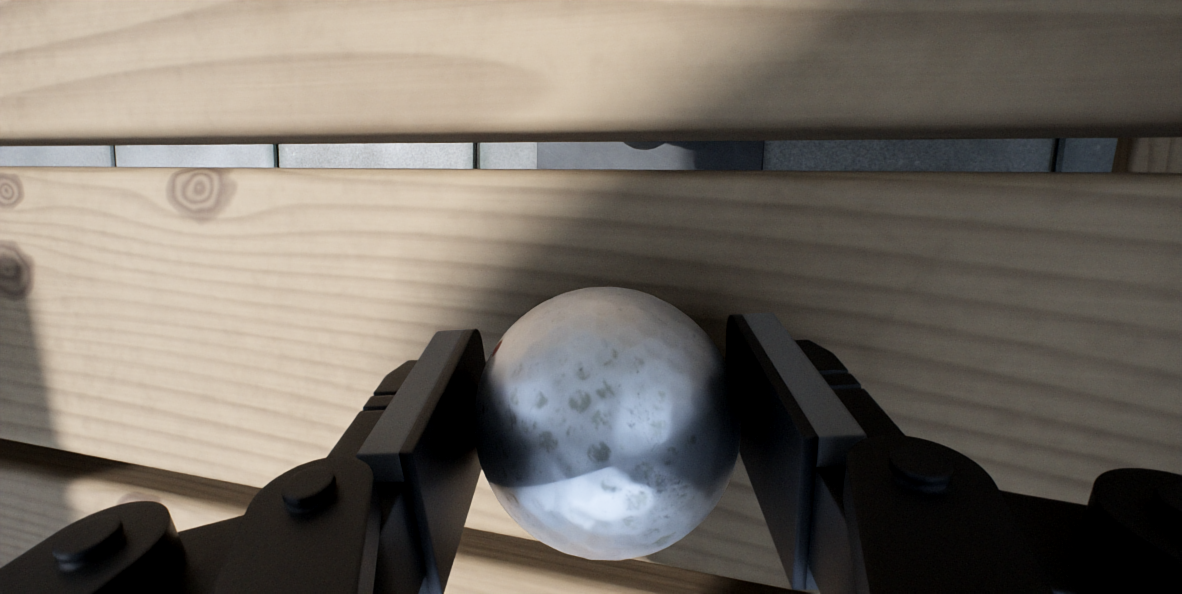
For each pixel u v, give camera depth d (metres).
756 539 0.108
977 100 0.089
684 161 0.805
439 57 0.113
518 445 0.073
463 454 0.083
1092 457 0.091
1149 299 0.087
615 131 0.108
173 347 0.142
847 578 0.054
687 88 0.101
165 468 0.149
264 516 0.053
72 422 0.156
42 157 1.162
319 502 0.054
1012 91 0.088
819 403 0.065
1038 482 0.094
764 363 0.074
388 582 0.058
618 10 0.103
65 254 0.149
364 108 0.119
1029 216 0.090
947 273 0.094
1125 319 0.088
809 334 0.101
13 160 1.185
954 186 0.092
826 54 0.094
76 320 0.151
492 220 0.115
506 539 0.136
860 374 0.099
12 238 0.153
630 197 0.106
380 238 0.122
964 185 0.092
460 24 0.111
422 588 0.069
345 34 0.118
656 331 0.077
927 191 0.093
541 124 0.110
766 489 0.075
